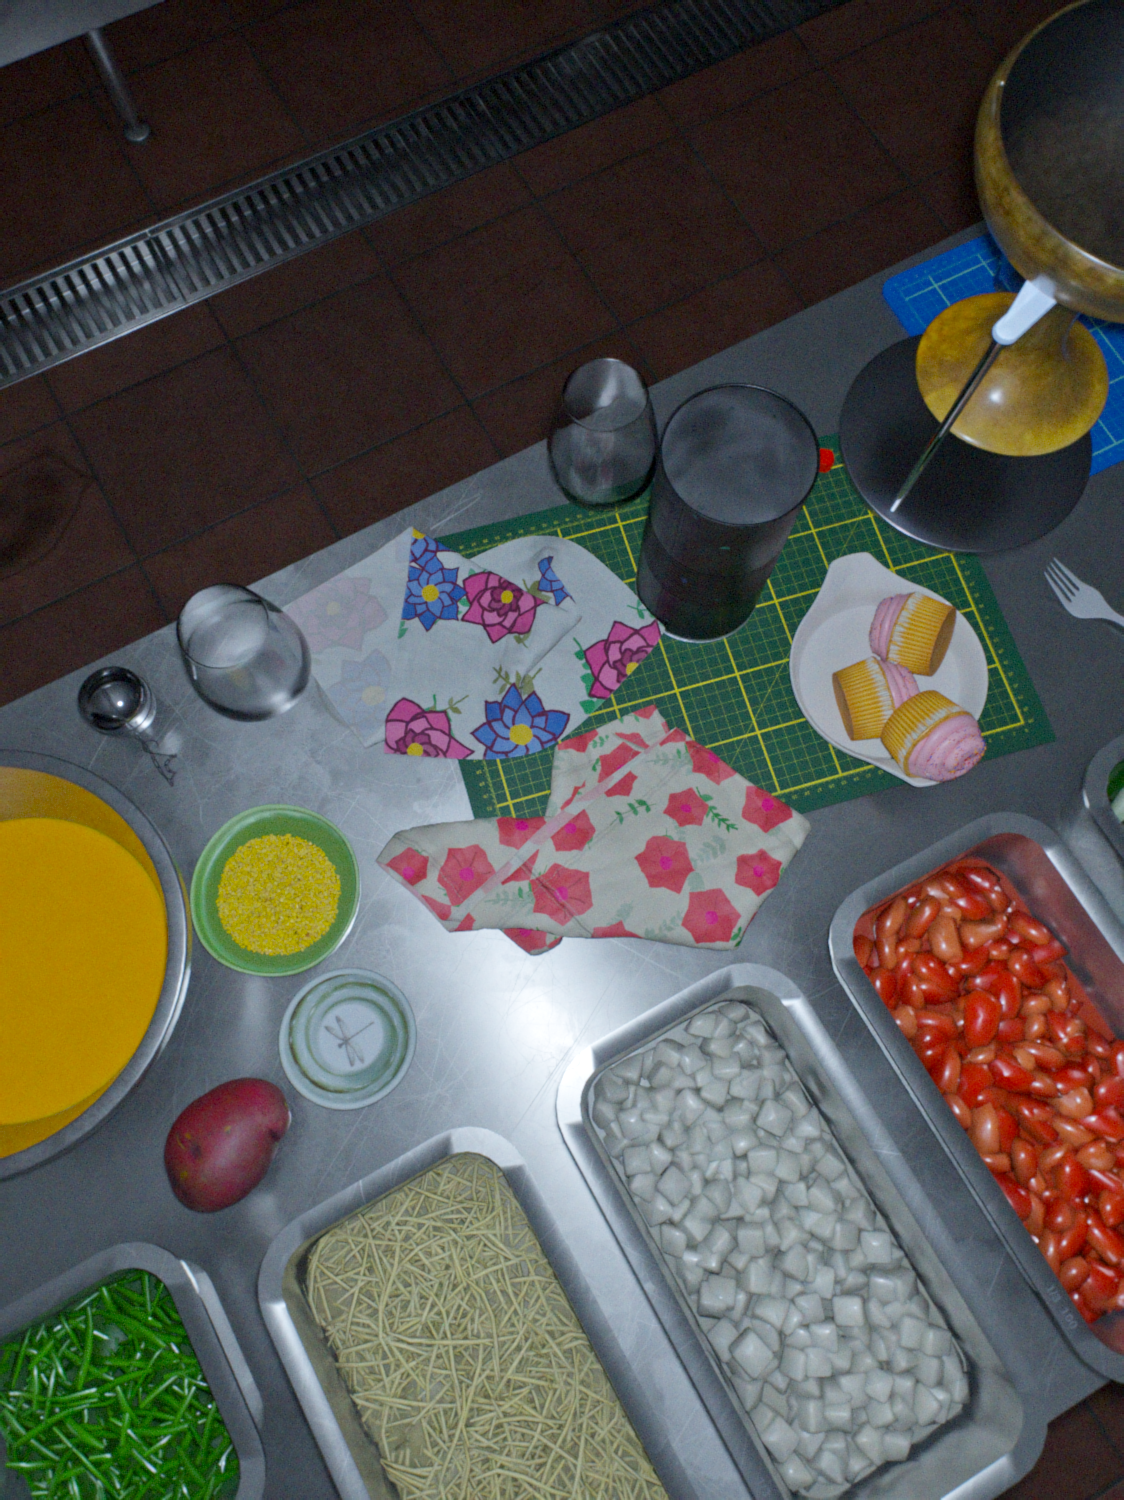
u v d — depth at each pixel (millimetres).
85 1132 680
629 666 861
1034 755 848
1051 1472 1421
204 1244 751
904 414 915
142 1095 776
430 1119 773
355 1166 764
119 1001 769
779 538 717
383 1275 686
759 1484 627
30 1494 660
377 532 896
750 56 2038
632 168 1970
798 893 818
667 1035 752
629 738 844
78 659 1713
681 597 796
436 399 1841
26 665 1709
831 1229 706
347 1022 782
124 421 1826
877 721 799
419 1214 705
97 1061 758
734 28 2127
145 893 790
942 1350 690
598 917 783
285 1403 725
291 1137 769
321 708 855
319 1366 651
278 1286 653
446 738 844
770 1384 693
